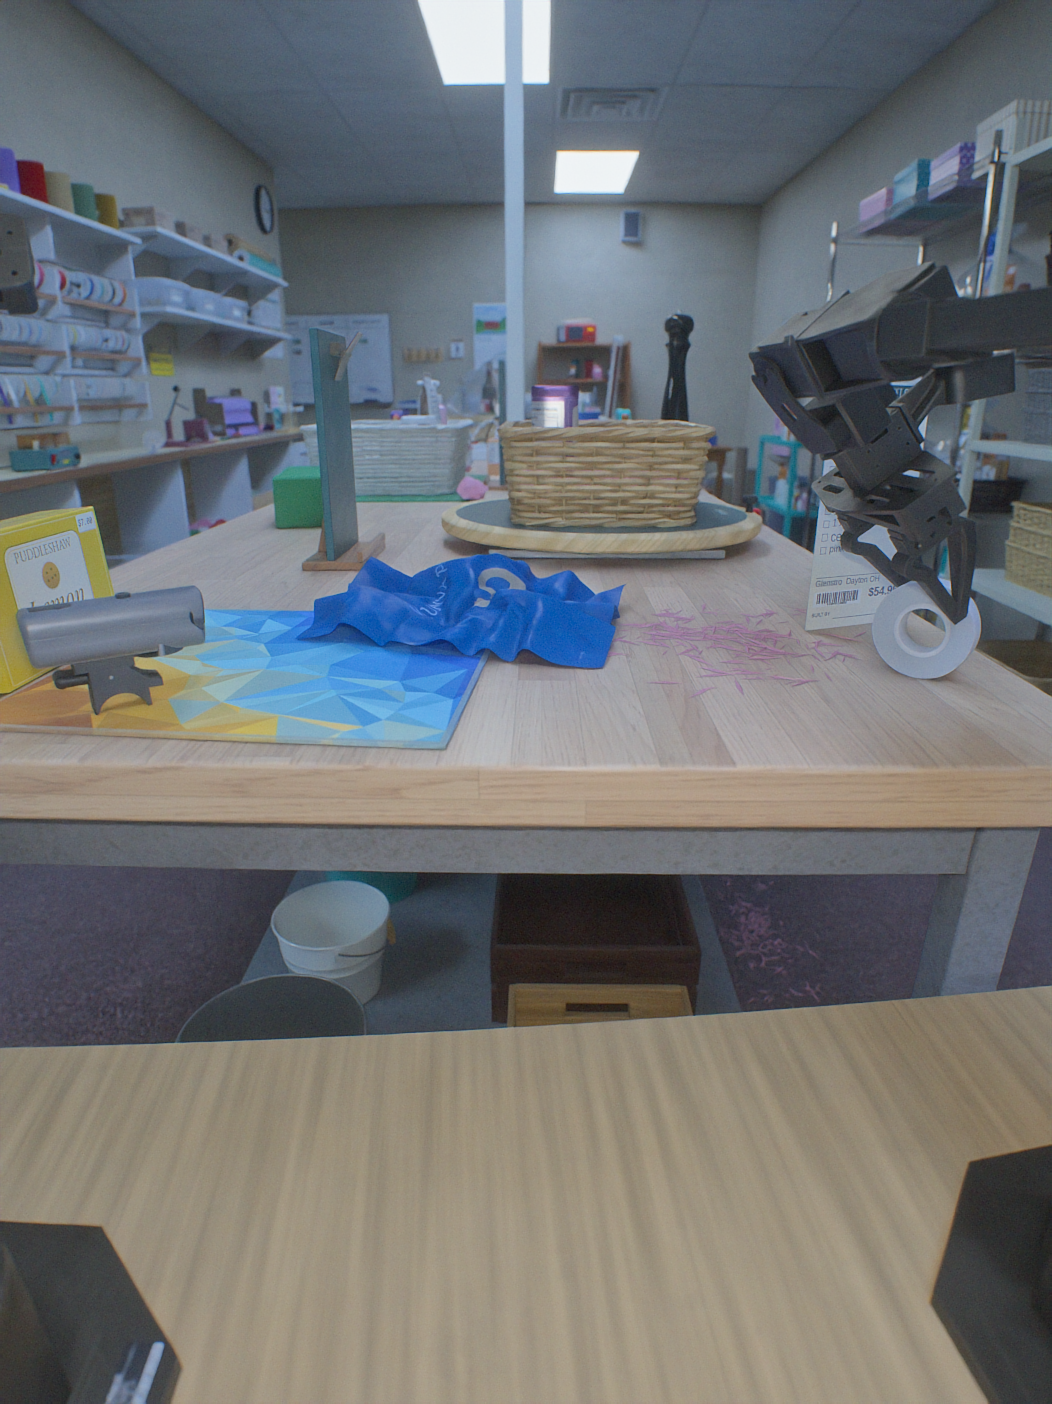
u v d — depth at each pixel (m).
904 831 0.518
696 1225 0.391
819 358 0.476
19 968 1.647
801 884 1.943
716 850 0.525
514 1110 0.459
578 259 6.786
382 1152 0.432
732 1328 0.344
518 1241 0.384
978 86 3.206
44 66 2.865
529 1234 0.388
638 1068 0.488
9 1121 0.445
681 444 0.971
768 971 1.647
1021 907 1.837
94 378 3.162
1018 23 2.889
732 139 4.918
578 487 0.996
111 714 0.523
